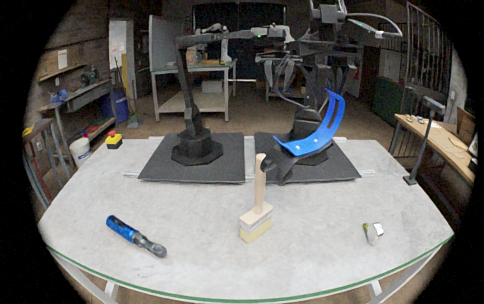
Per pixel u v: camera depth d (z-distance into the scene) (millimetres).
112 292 667
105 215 505
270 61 572
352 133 3099
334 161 783
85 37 2304
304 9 5389
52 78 1751
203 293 346
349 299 875
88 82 2436
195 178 674
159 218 535
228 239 491
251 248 468
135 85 4651
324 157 792
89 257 352
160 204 587
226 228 525
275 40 525
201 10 5520
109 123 2887
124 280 331
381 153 897
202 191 657
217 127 3151
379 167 786
